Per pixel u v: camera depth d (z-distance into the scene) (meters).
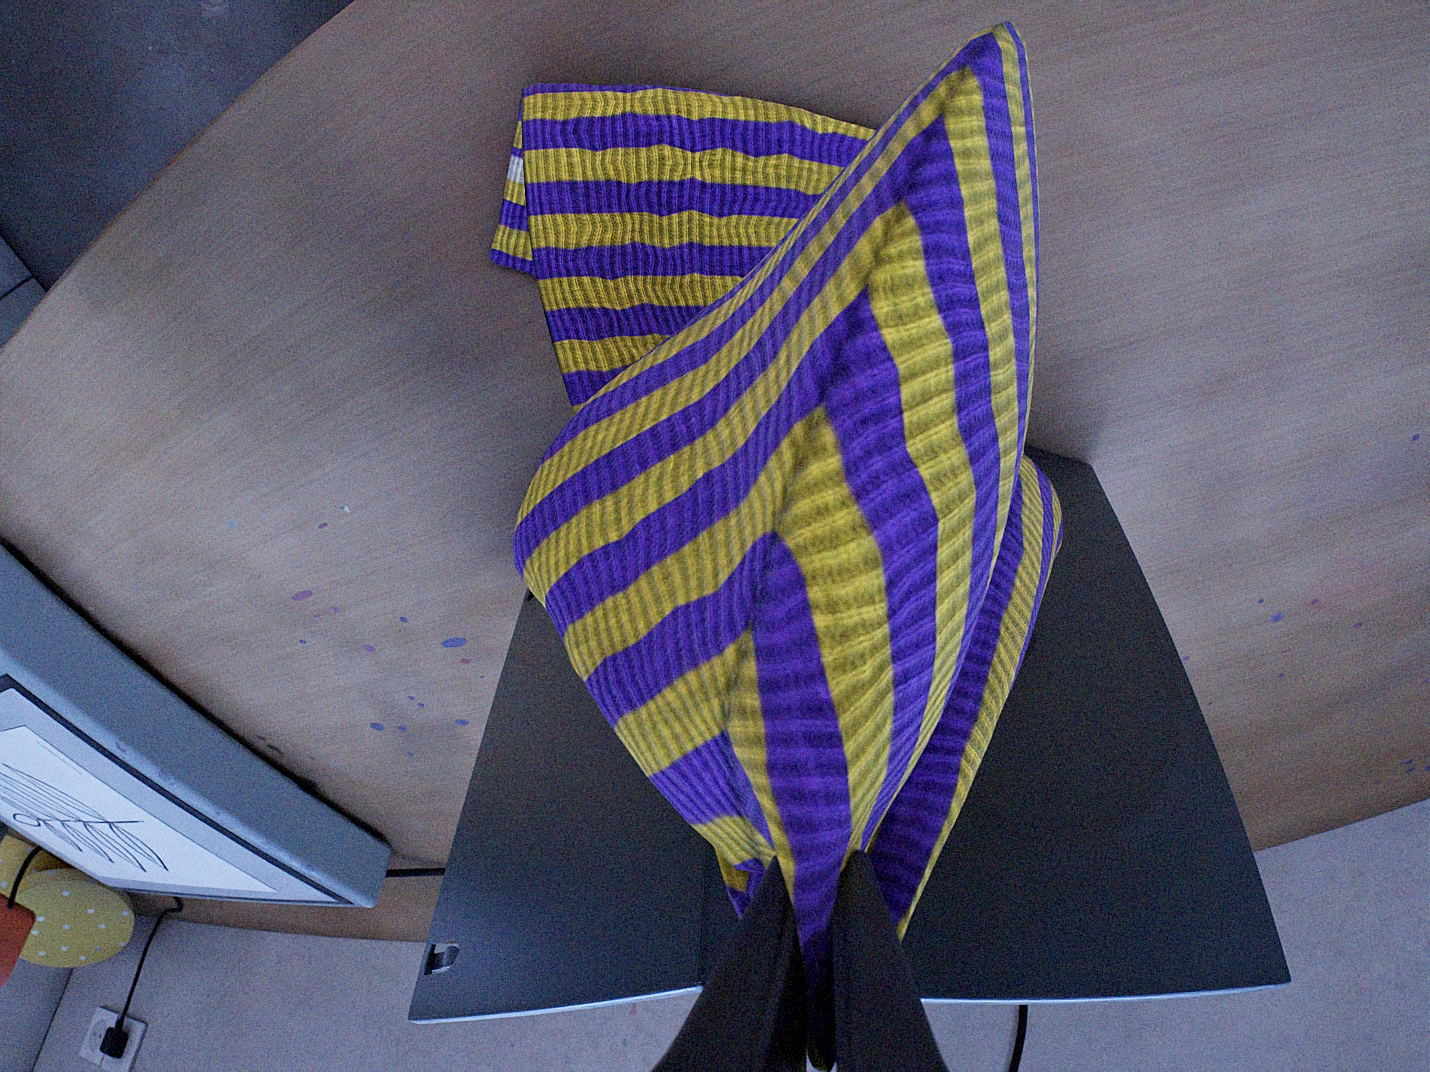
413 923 0.637
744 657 0.065
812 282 0.075
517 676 0.218
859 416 0.063
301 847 0.406
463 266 0.188
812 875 0.057
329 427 0.229
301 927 0.733
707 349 0.097
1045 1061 0.405
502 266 0.187
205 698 0.369
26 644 0.286
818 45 0.143
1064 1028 0.415
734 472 0.077
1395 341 0.169
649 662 0.079
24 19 0.787
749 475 0.073
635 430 0.097
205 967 0.796
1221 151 0.145
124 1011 0.760
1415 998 0.306
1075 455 0.214
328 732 0.377
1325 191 0.145
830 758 0.058
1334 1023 0.326
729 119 0.145
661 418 0.095
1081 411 0.203
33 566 0.302
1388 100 0.125
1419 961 0.318
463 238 0.182
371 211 0.177
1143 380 0.193
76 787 0.370
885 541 0.062
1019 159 0.074
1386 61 0.119
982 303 0.069
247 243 0.184
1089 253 0.169
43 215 1.038
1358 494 0.210
